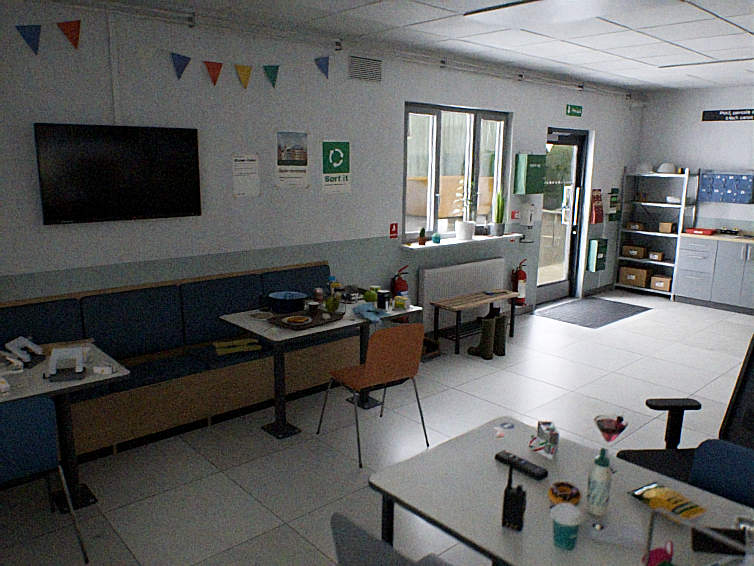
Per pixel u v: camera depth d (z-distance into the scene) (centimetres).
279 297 411.0
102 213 359.0
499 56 553.1
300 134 453.1
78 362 274.9
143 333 390.1
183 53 383.3
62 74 338.7
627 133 795.2
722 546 155.9
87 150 347.2
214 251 422.0
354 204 500.3
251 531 284.8
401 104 516.6
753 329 644.6
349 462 351.8
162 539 277.2
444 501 180.3
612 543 160.7
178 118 388.5
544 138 668.1
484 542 160.9
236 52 407.5
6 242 334.2
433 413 421.6
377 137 504.8
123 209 366.9
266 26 413.3
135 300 384.4
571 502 176.9
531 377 494.0
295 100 445.3
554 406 435.8
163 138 376.0
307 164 462.1
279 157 444.3
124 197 366.1
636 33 440.7
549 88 658.8
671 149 790.6
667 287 785.2
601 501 172.0
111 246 373.8
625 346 579.9
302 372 437.4
